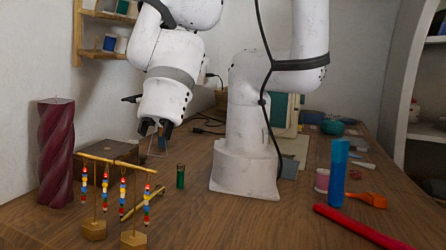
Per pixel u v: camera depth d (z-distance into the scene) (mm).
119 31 869
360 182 695
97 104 810
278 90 589
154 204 586
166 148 845
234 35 1641
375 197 590
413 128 1151
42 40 634
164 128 463
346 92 1383
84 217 537
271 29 1539
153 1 512
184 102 474
